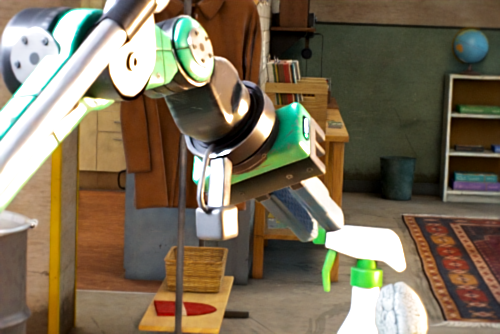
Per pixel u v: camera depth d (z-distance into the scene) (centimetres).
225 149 78.7
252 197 83.7
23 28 66.3
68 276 508.7
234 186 82.9
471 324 555.8
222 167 78.6
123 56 65.2
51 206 482.2
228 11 451.4
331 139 628.1
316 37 979.0
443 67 977.7
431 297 610.8
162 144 463.3
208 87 76.5
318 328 540.0
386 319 106.2
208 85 76.5
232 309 556.1
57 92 58.8
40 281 485.7
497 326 554.2
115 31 62.1
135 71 66.2
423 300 603.4
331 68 981.0
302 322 549.8
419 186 986.8
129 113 456.4
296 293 608.8
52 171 480.8
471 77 943.9
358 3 975.0
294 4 841.6
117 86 65.0
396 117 983.1
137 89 66.5
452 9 972.8
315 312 569.9
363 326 137.3
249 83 81.1
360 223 833.3
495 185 955.1
